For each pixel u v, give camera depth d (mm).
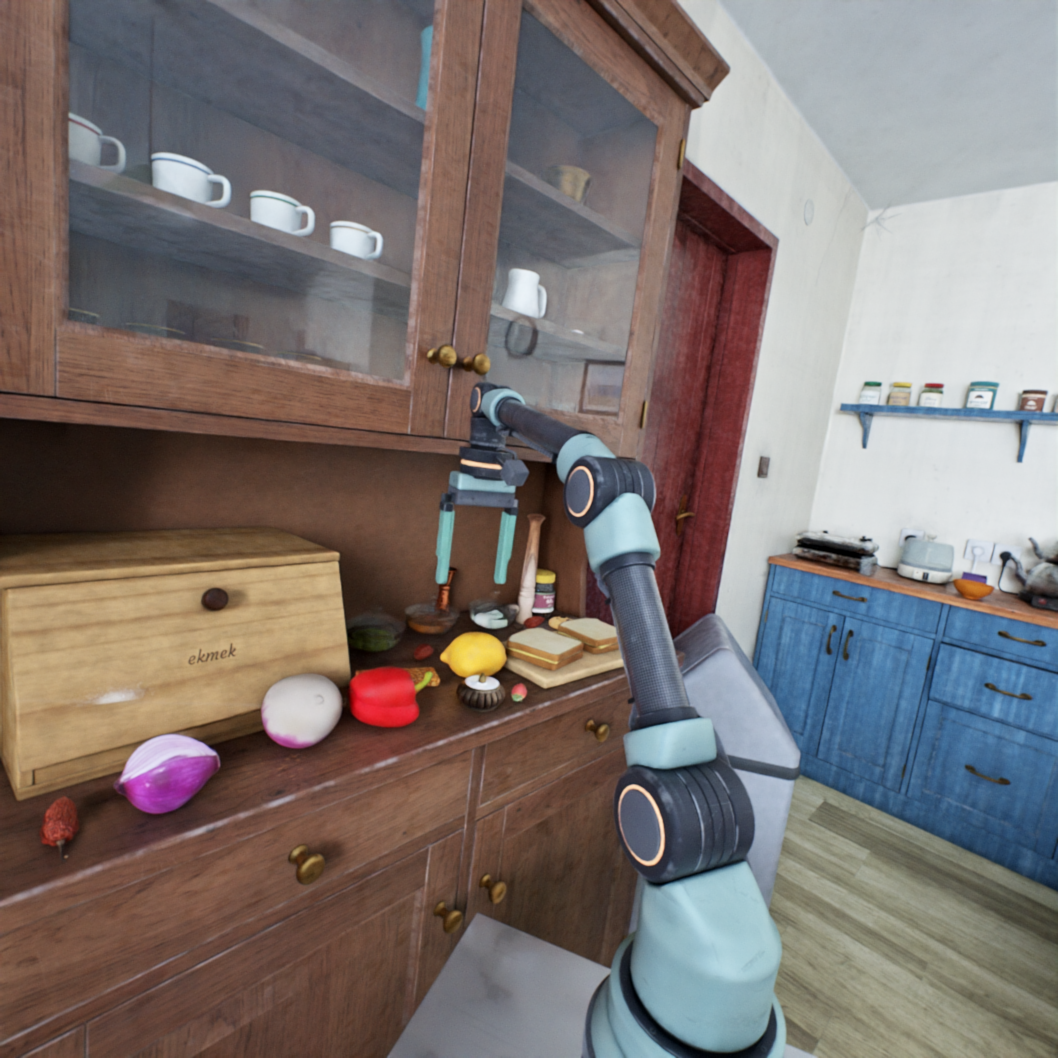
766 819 1281
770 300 2130
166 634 637
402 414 799
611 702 1054
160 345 586
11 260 497
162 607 638
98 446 766
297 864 644
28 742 543
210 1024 613
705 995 355
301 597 755
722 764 427
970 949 1645
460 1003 577
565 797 1006
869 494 2708
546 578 1286
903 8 1511
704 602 2277
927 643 2155
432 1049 532
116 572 616
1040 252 2275
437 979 600
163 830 534
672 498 2205
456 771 797
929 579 2289
